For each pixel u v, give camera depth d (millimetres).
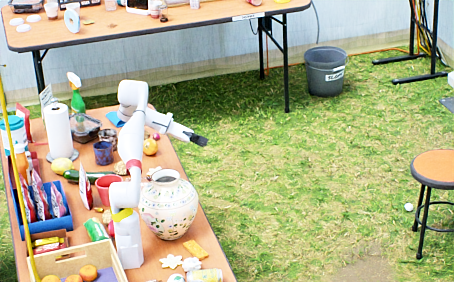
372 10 6939
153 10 5748
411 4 6670
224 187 5505
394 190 5365
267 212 5256
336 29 6931
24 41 5585
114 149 4383
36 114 6437
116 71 6635
